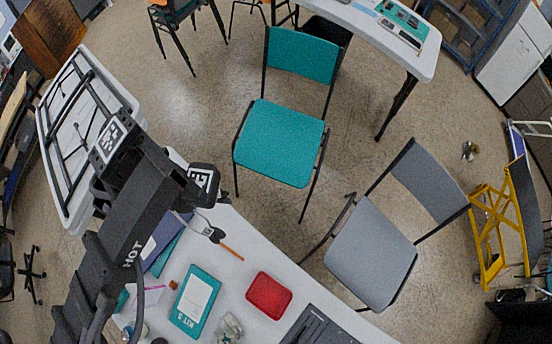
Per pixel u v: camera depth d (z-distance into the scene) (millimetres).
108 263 121
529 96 1245
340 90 1716
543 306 507
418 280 1272
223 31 1726
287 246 1354
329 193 1457
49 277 1153
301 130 1077
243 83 1724
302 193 1456
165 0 1188
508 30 1091
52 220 1328
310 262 1325
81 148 702
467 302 1186
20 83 1008
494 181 1502
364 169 1511
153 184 144
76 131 731
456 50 1872
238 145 1044
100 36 2139
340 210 1424
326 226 1393
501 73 1470
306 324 568
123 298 537
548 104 1001
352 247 912
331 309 583
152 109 1661
